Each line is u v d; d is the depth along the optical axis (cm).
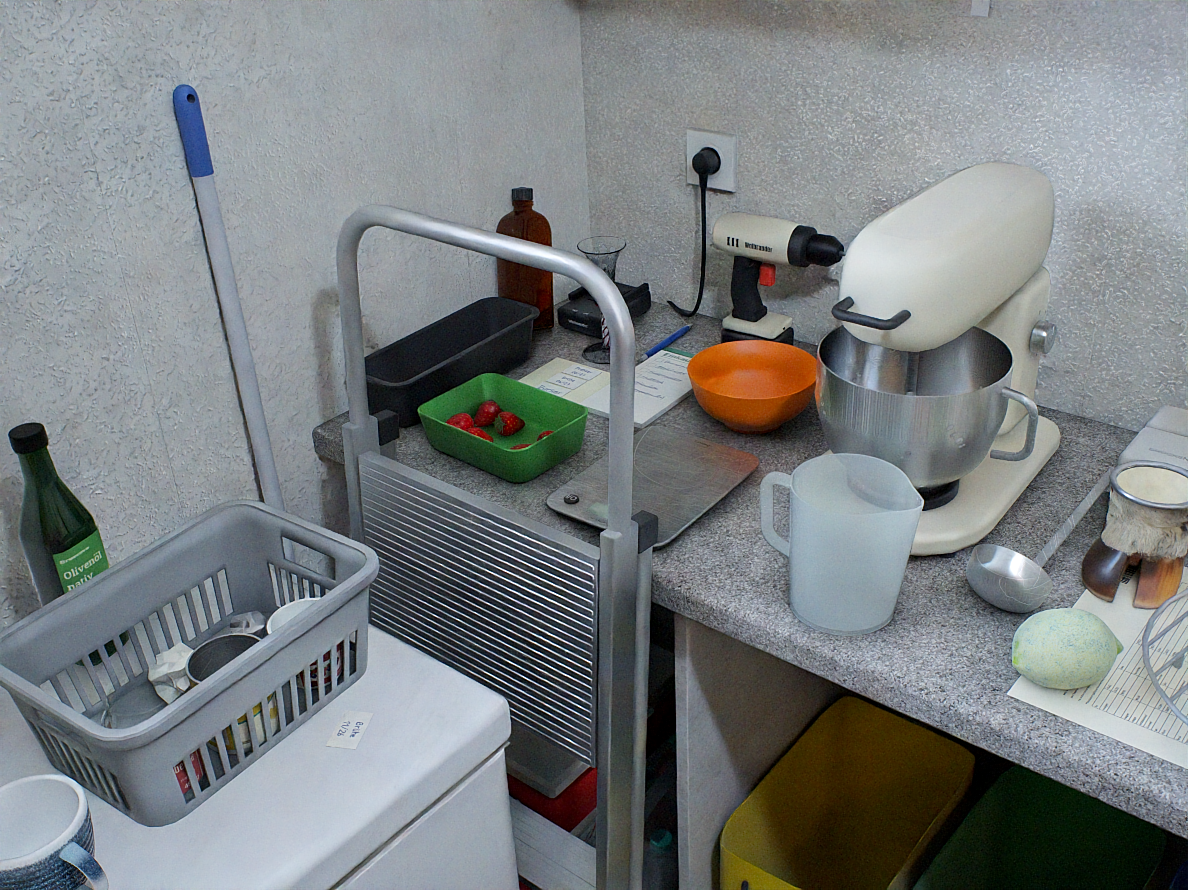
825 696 177.7
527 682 141.2
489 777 122.6
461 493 139.5
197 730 106.4
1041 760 108.8
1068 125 144.0
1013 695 113.3
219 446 154.1
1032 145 147.7
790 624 123.9
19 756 116.9
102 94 129.2
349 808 109.1
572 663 134.6
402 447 159.3
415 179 166.9
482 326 181.8
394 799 111.2
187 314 145.0
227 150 142.8
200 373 148.8
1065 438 153.4
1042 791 164.4
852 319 118.8
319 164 153.7
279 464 162.6
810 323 179.4
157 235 138.9
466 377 169.0
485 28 169.0
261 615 129.8
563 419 158.1
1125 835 158.1
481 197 177.9
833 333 137.7
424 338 173.0
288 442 162.7
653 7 174.1
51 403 134.7
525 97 179.1
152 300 140.8
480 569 139.6
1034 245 132.0
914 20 150.6
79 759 109.1
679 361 175.7
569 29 182.3
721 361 164.8
